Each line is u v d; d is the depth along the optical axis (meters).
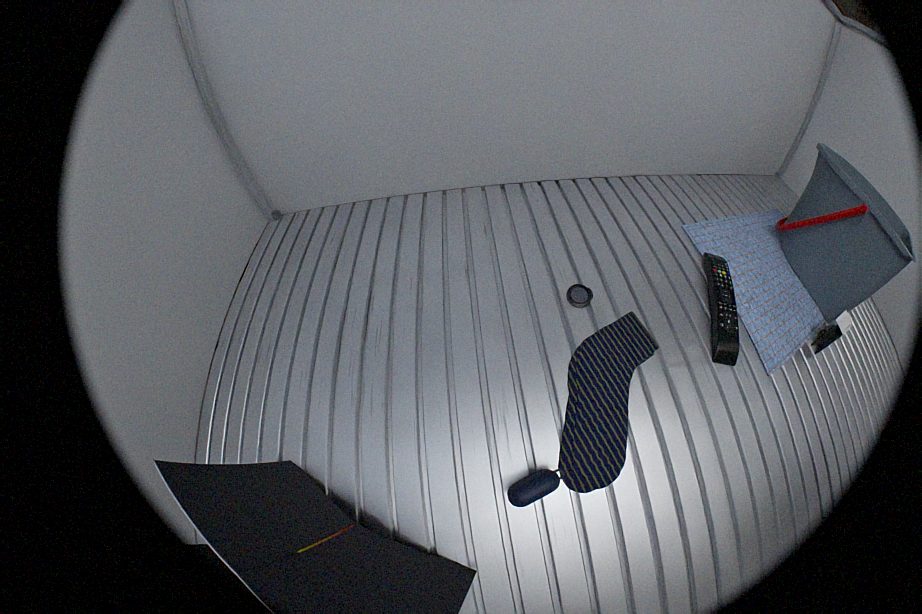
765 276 0.384
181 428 0.158
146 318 0.164
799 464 0.134
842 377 0.187
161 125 0.197
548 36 0.372
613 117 0.496
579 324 0.364
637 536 0.155
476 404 0.292
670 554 0.123
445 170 0.544
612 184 0.590
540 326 0.366
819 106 0.413
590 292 0.393
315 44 0.315
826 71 0.326
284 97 0.362
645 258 0.440
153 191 0.198
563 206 0.537
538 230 0.496
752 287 0.372
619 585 0.109
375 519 0.181
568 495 0.208
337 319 0.368
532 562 0.150
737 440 0.210
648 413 0.266
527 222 0.507
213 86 0.290
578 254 0.452
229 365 0.285
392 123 0.451
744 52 0.367
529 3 0.329
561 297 0.396
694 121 0.510
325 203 0.550
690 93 0.456
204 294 0.302
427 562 0.135
